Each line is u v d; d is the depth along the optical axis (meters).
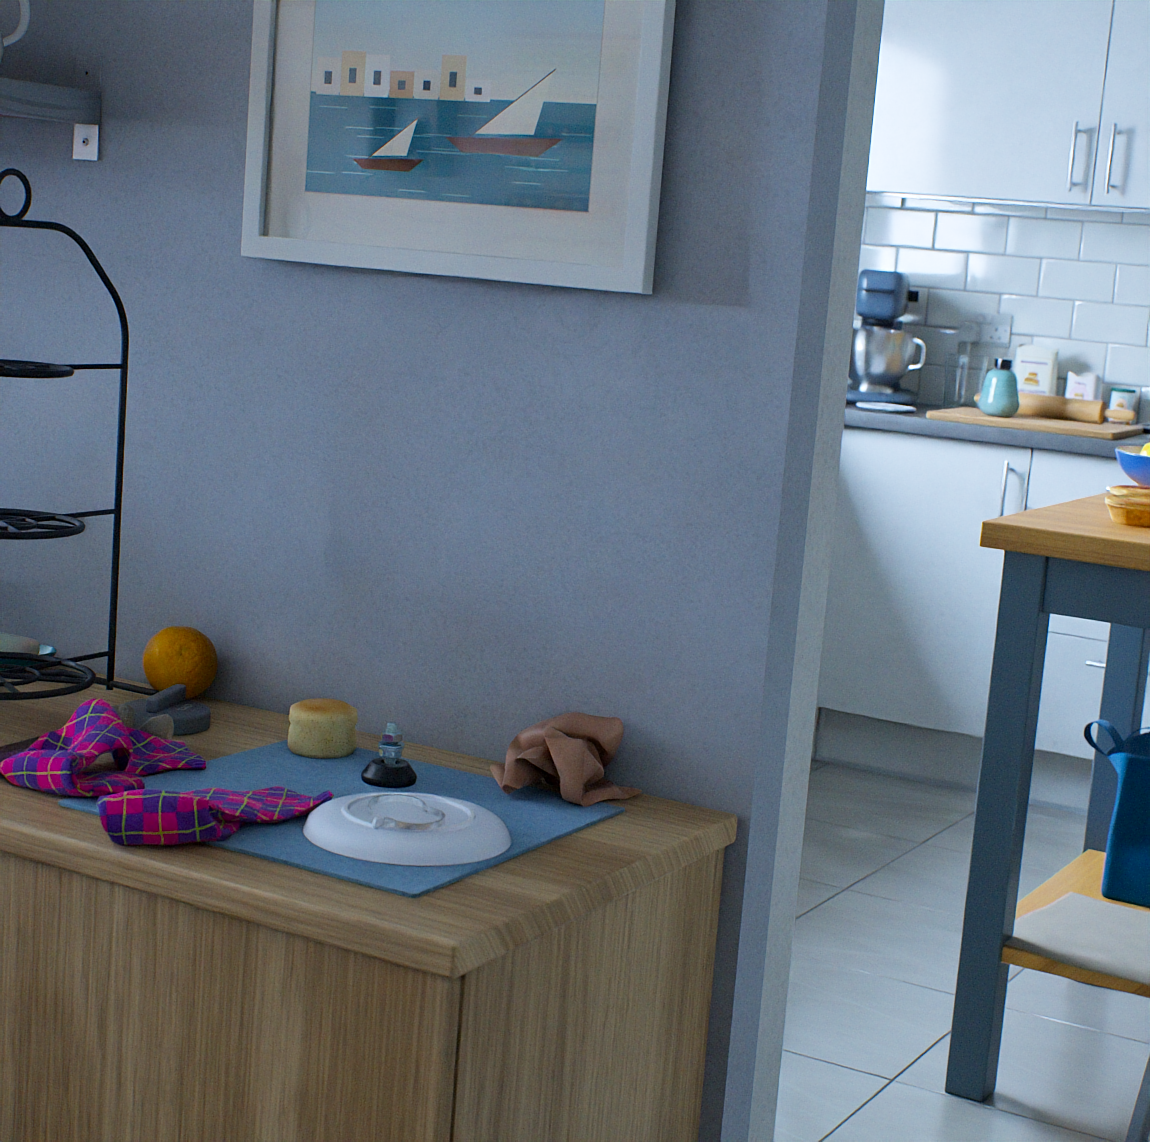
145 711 1.863
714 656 1.754
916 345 5.714
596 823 1.690
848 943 3.977
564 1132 1.576
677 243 1.733
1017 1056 3.468
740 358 1.715
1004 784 3.189
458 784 1.762
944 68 5.271
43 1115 1.590
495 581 1.853
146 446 2.034
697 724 1.768
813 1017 3.570
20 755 1.649
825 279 1.725
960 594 5.121
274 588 1.974
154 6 1.977
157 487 2.032
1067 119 5.132
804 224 1.677
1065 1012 3.697
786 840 1.829
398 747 1.740
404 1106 1.421
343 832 1.546
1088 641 4.976
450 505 1.868
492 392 1.835
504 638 1.854
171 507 2.026
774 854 1.809
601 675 1.809
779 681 1.763
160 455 2.027
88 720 1.712
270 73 1.892
